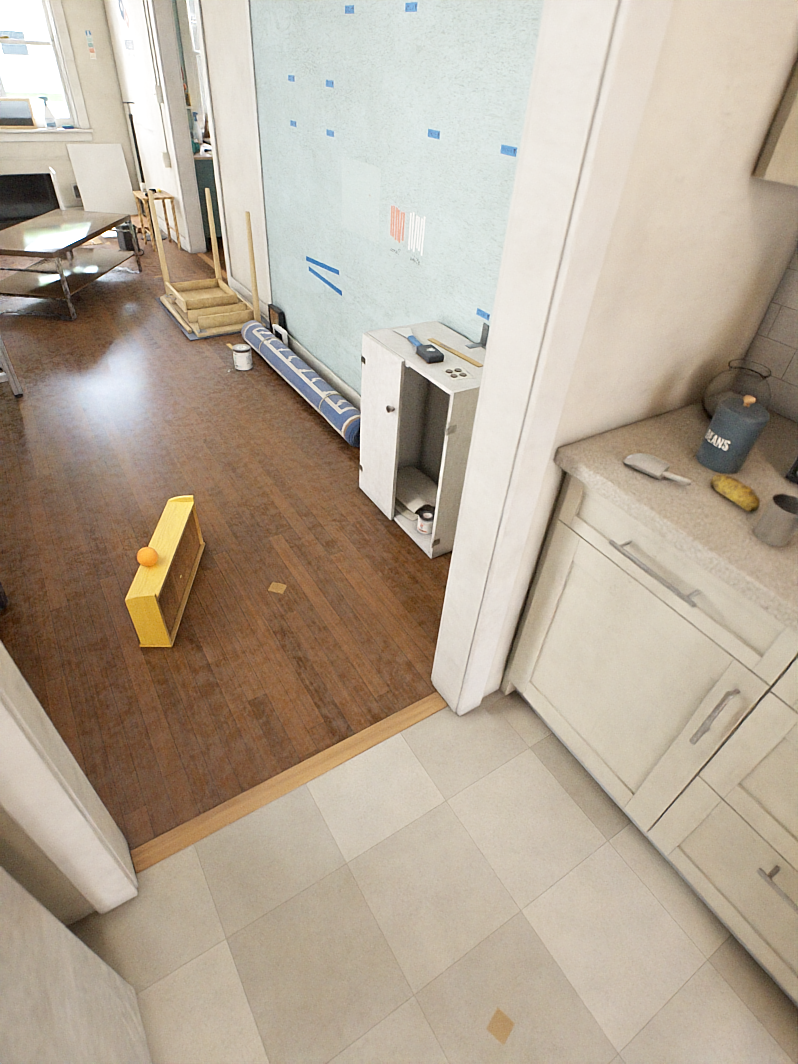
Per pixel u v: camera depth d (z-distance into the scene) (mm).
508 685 1744
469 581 1408
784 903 1089
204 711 1669
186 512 2025
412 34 1913
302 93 2628
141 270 4758
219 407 3067
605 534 1196
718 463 1132
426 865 1387
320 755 1584
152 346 3623
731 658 1018
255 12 2763
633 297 1032
